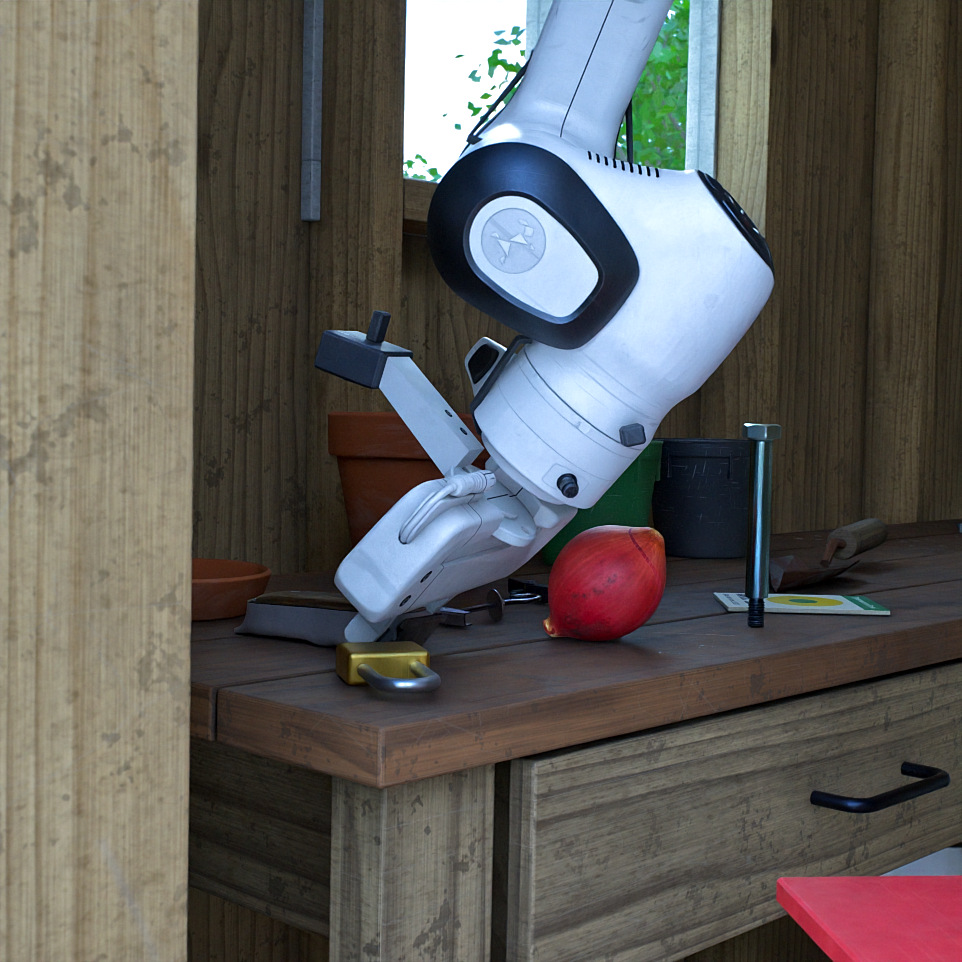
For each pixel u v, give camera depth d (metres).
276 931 1.447
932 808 1.102
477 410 0.838
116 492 0.523
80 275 0.508
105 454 0.519
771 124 1.829
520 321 0.781
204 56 1.337
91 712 0.520
